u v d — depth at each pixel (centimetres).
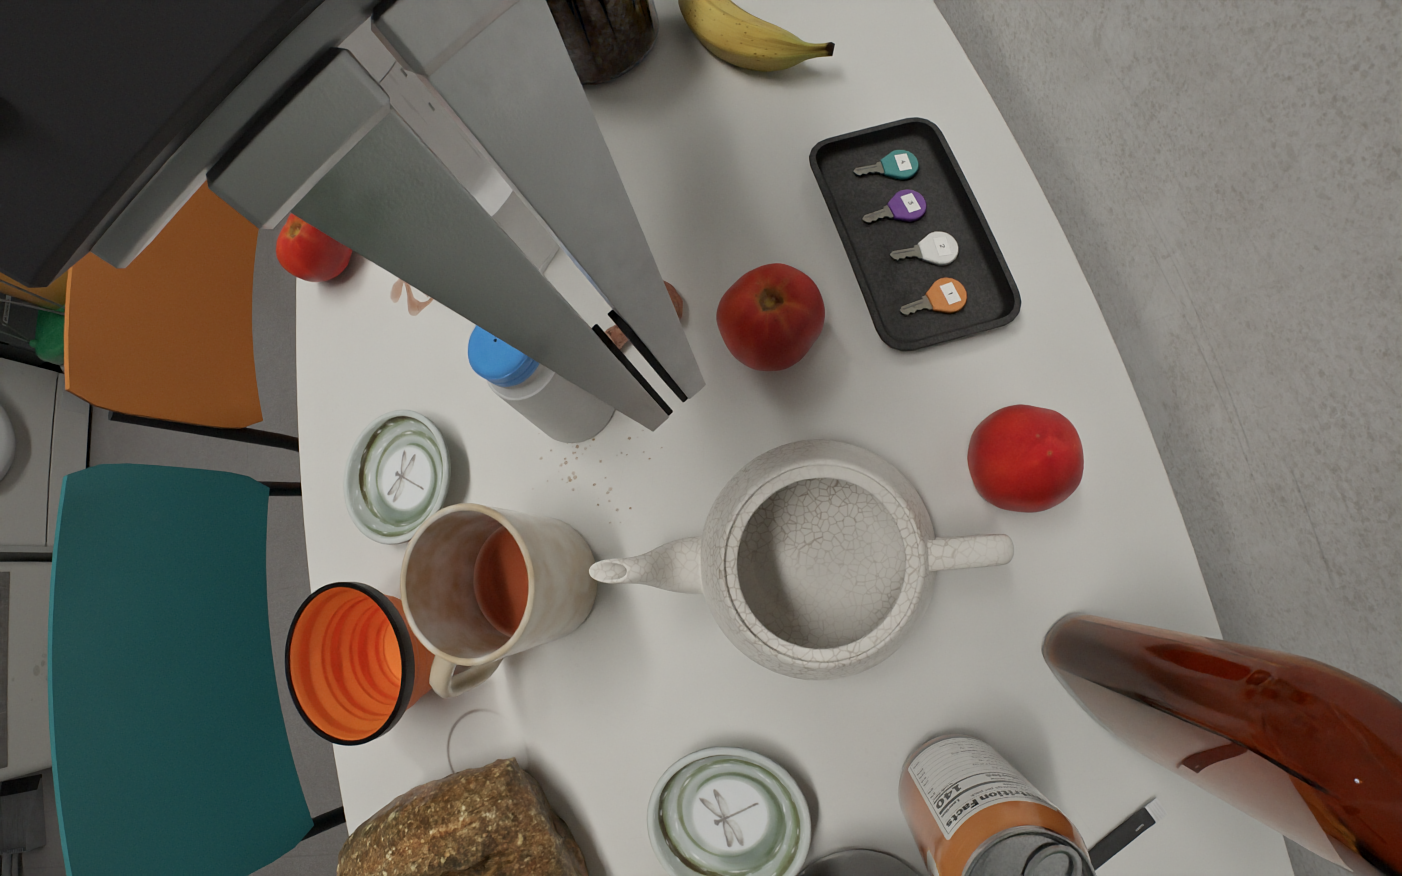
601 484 35.5
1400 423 17.0
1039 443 25.7
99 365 43.9
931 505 31.5
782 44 35.6
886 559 30.6
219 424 53.1
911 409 32.7
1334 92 16.1
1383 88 14.6
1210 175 22.4
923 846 21.7
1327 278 18.5
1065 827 18.3
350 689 32.5
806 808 27.6
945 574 30.6
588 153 10.1
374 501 37.5
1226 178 21.7
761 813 29.3
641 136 40.0
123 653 40.2
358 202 8.4
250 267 62.9
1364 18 14.5
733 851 29.1
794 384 34.3
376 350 41.1
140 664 41.1
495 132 8.9
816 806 29.6
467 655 26.1
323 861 110.1
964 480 31.4
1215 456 27.0
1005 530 30.4
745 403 34.7
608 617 33.9
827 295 34.9
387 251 9.2
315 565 38.8
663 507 34.5
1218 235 23.1
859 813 29.0
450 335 39.9
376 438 37.8
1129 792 26.3
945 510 31.3
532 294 11.4
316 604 30.7
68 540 38.3
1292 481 22.4
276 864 112.2
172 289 53.0
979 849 18.1
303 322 43.4
